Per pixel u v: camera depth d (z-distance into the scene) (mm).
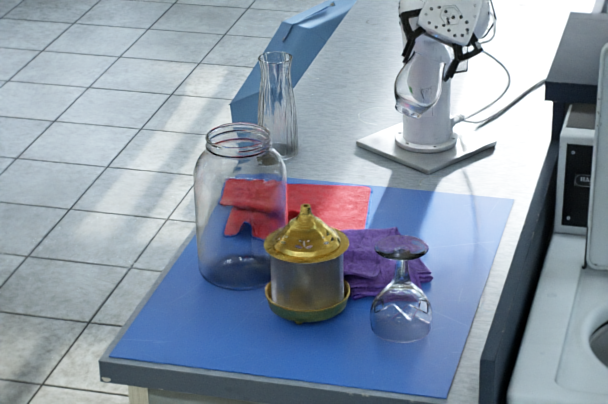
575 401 2403
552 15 3952
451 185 3099
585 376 2491
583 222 2869
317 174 3155
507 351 2507
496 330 2443
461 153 3204
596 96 2994
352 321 2638
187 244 2900
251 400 2506
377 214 2987
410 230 2926
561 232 2886
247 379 2492
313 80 3599
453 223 2948
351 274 2724
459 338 2583
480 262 2811
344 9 4965
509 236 2904
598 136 2715
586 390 2456
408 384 2464
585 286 2746
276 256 2579
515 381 2453
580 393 2419
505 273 2780
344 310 2671
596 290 2732
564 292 2696
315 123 3382
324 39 4874
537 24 3896
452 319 2638
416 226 2940
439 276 2769
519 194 3058
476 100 3477
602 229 2757
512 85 3549
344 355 2544
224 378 2501
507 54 3720
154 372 2531
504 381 2506
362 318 2646
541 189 2880
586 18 3311
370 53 3743
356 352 2551
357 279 2709
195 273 2796
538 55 3710
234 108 4989
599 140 2718
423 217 2972
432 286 2738
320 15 5011
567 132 2843
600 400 2401
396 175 3144
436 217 2971
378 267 2732
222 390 2512
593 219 2756
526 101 3466
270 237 2638
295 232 2584
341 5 5015
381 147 3238
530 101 3466
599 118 2705
